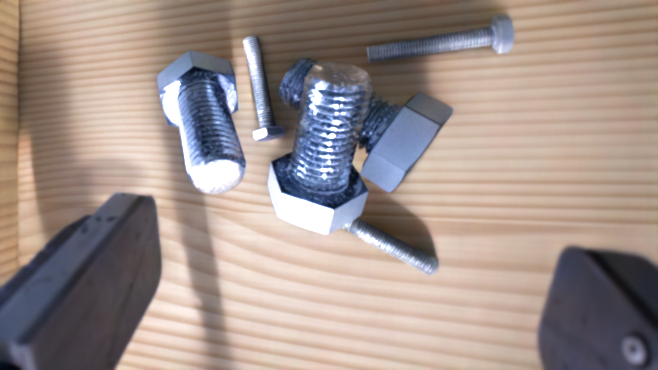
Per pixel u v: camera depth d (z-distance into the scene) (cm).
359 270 15.1
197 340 17.2
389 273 14.7
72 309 5.4
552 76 13.3
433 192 14.3
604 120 12.8
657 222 12.2
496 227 13.6
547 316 6.2
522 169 13.4
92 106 19.5
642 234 12.3
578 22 13.1
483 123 13.9
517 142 13.5
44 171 20.4
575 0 13.1
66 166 19.9
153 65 18.5
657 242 12.2
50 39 20.6
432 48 13.9
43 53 20.7
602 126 12.8
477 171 13.9
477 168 13.9
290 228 16.0
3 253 19.7
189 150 12.9
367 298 14.9
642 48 12.5
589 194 12.8
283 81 14.7
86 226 6.7
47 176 20.3
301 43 16.2
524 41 13.6
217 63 15.3
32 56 21.0
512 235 13.5
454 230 14.0
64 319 5.2
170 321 17.6
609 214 12.6
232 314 16.7
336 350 15.2
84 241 6.3
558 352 5.9
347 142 12.4
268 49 16.6
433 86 14.5
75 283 5.4
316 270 15.6
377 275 14.8
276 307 16.1
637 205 12.4
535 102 13.4
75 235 6.5
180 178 17.8
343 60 15.6
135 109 18.7
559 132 13.1
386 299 14.7
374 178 13.4
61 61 20.3
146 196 7.5
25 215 20.7
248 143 16.8
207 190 13.1
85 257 5.9
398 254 14.0
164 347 17.7
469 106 14.1
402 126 12.2
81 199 19.5
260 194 16.5
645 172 12.4
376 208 14.9
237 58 17.1
